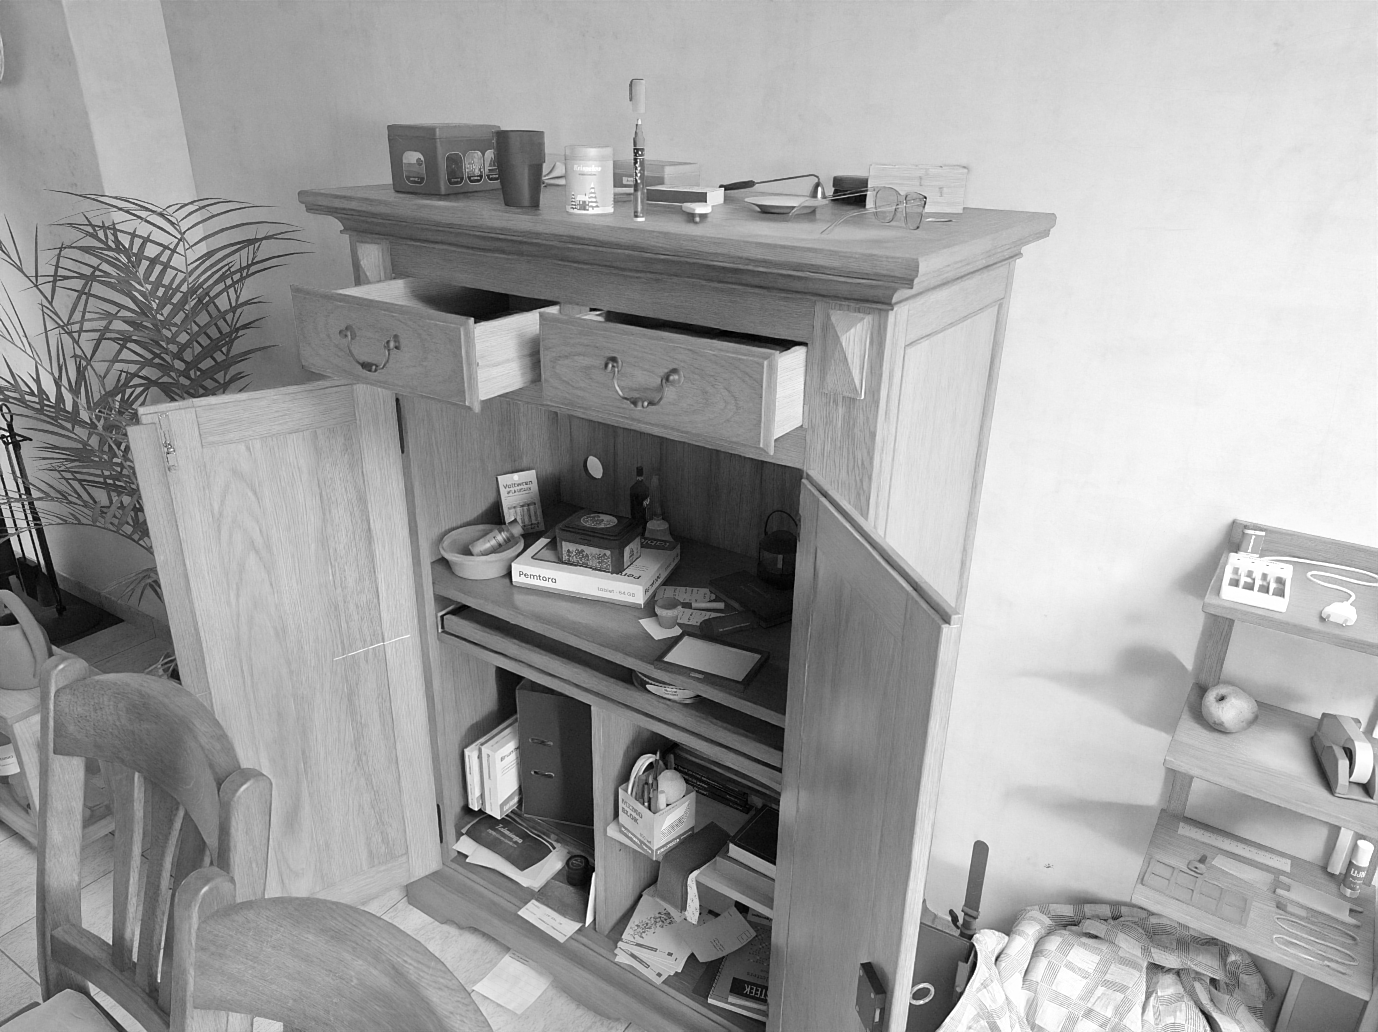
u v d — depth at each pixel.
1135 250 1.503
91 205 2.631
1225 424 1.512
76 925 1.419
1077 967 1.727
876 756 1.114
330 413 1.629
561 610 1.778
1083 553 1.695
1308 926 1.521
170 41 2.612
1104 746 1.789
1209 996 1.715
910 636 0.997
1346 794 1.391
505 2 1.992
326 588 1.729
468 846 2.100
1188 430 1.542
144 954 1.312
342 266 2.525
